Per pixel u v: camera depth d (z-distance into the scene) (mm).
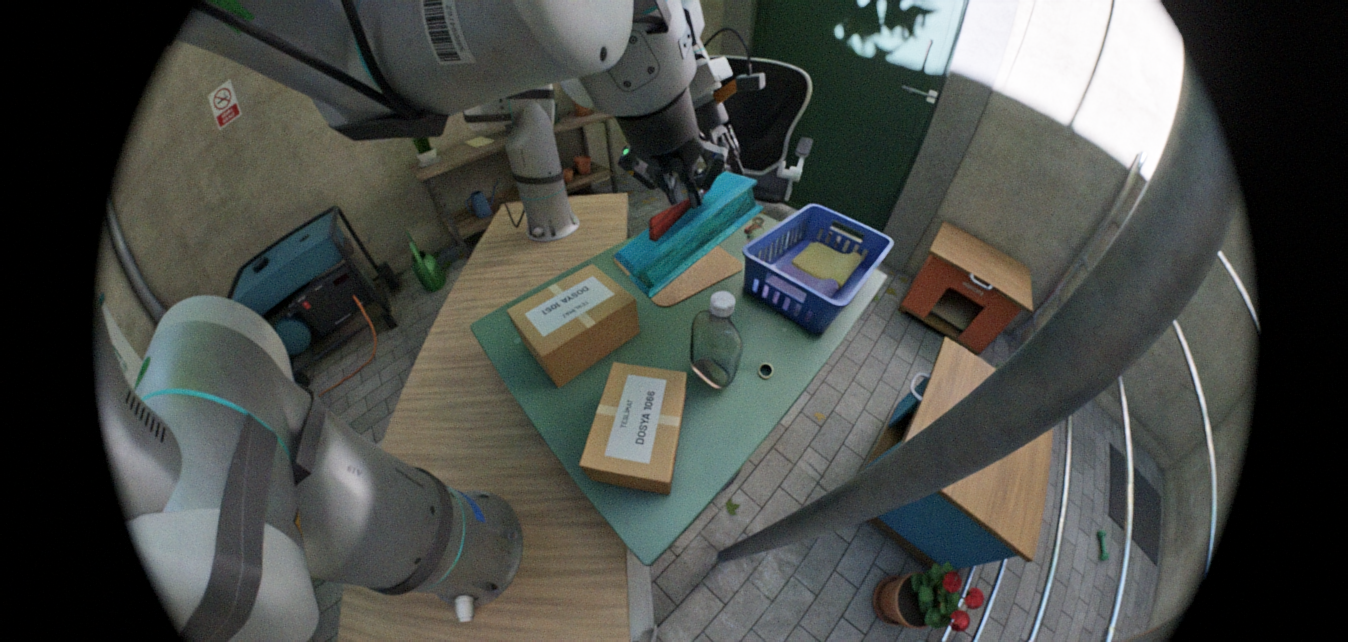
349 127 142
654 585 816
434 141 1555
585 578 345
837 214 635
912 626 592
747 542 523
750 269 544
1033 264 1209
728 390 453
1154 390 778
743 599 787
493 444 460
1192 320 502
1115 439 955
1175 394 646
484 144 1588
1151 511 613
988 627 615
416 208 1687
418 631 273
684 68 216
